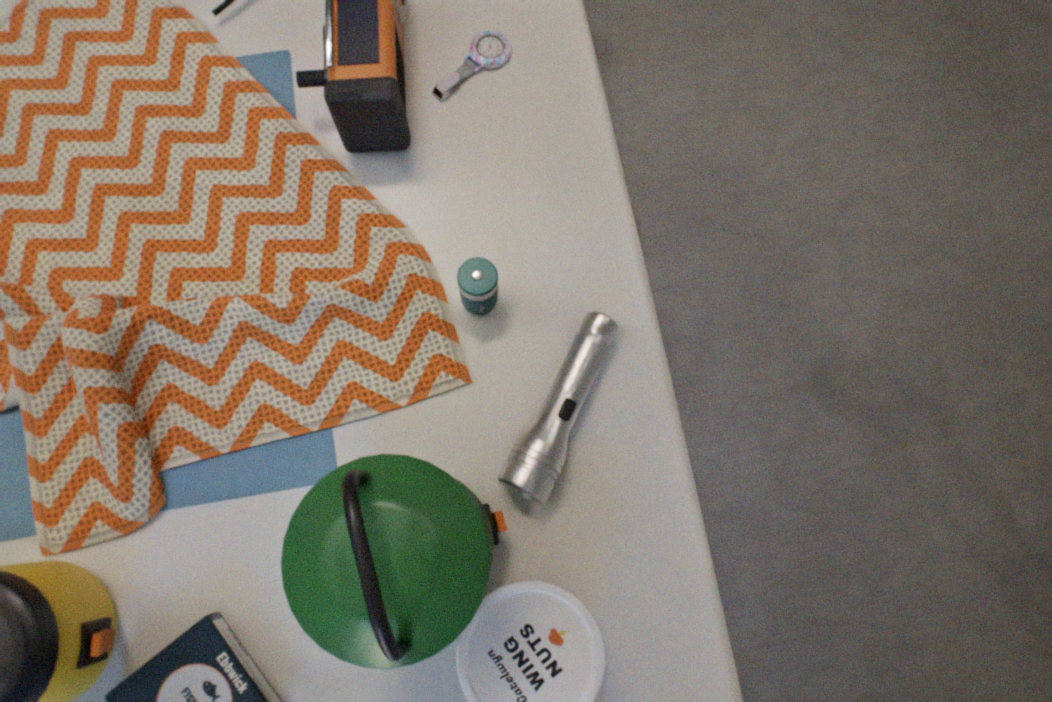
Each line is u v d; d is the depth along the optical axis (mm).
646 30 1545
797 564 1307
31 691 474
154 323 592
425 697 565
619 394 620
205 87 675
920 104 1517
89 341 554
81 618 525
